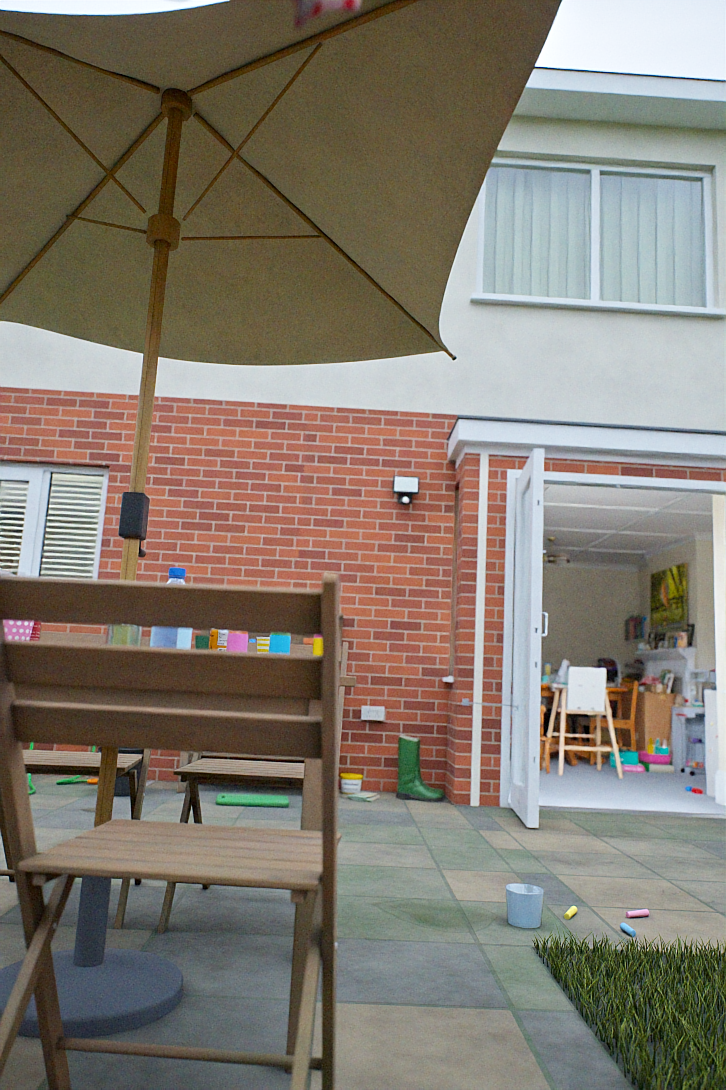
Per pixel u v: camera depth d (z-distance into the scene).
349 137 1.918
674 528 8.144
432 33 1.601
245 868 1.147
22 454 5.517
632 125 6.114
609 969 2.035
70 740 1.089
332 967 1.159
